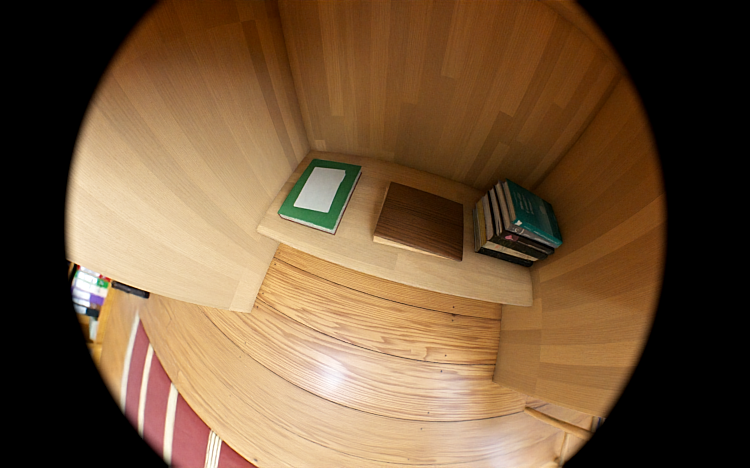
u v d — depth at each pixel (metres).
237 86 0.208
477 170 0.445
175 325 0.339
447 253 0.362
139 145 0.074
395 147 0.495
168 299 0.389
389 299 0.475
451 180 0.517
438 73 0.262
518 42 0.117
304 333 0.417
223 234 0.303
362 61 0.286
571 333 0.135
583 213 0.175
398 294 0.482
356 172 0.484
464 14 0.126
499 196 0.320
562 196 0.249
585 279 0.144
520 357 0.251
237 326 0.400
